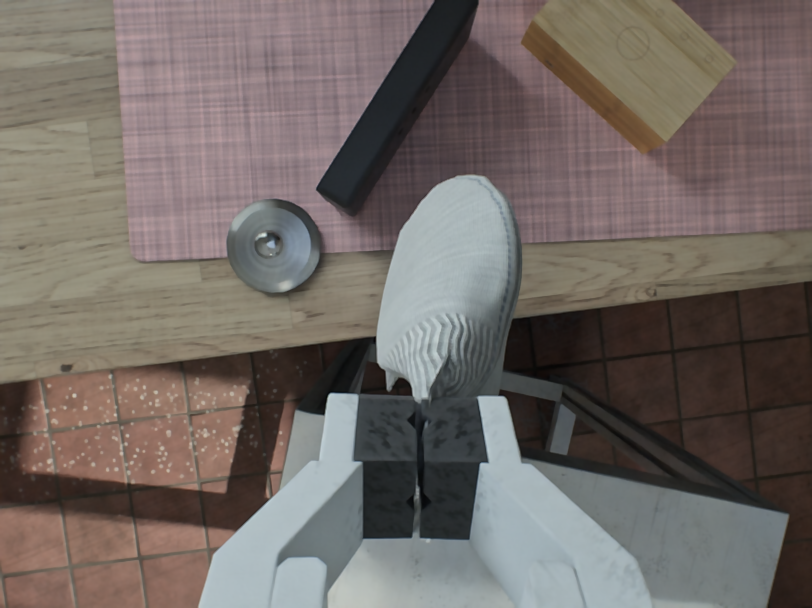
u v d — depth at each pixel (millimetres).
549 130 444
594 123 444
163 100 440
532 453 602
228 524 1378
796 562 1396
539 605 70
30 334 448
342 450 91
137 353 450
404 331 130
